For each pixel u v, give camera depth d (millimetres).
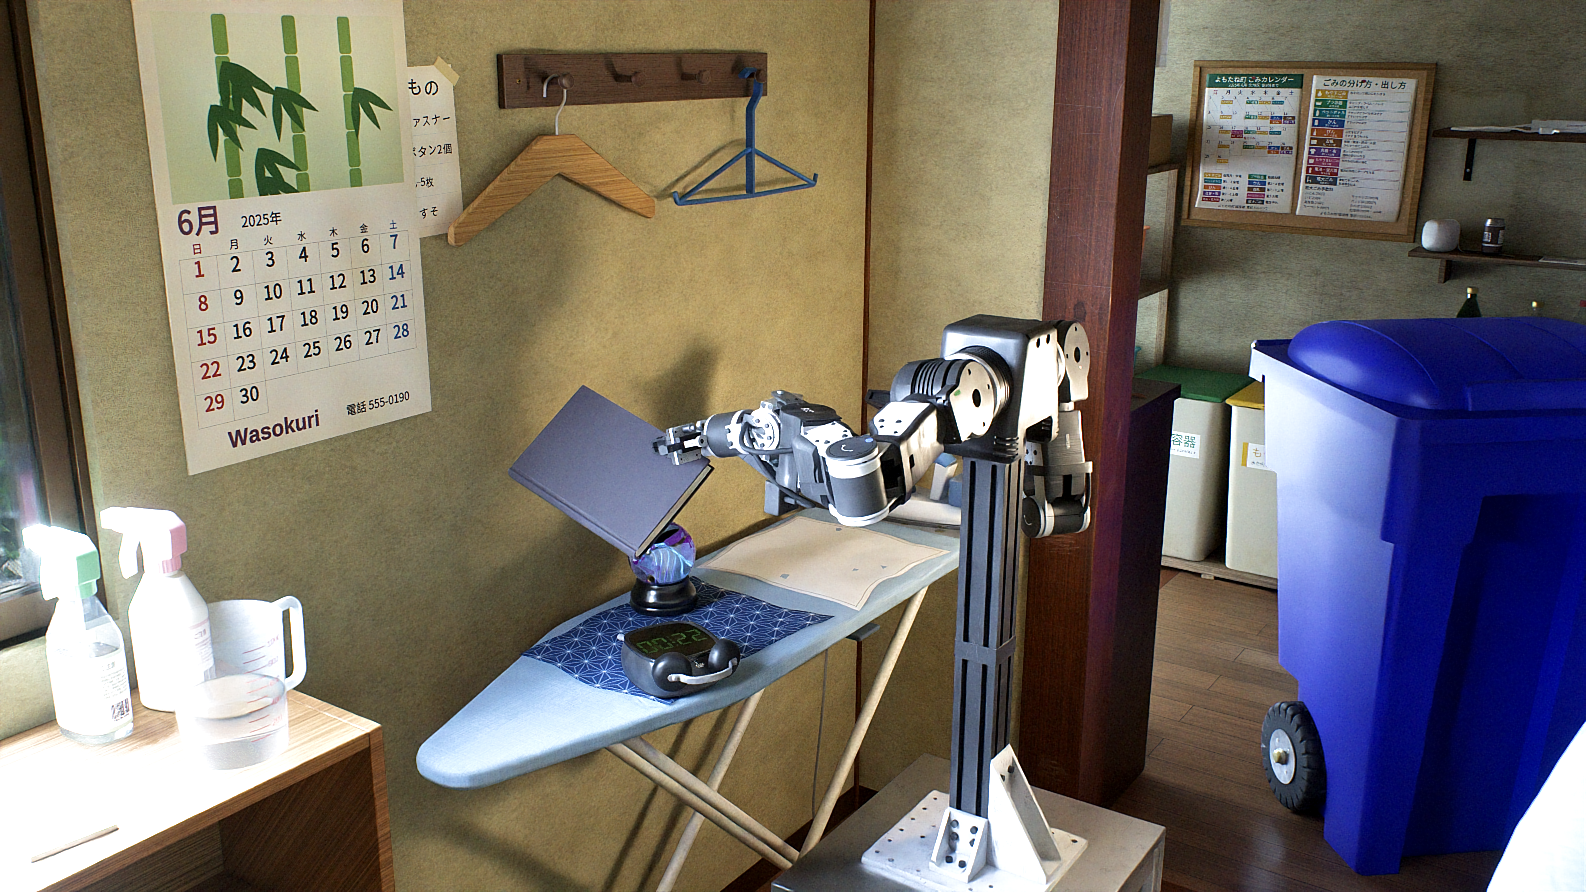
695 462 1805
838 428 1574
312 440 1688
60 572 1385
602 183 1997
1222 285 4560
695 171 2228
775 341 2489
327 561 1747
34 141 1392
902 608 2837
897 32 2560
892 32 2565
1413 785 2724
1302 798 2941
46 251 1422
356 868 1519
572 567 2132
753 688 1862
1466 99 4042
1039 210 2479
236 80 1534
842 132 2563
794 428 1607
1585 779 623
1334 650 2806
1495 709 2754
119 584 1519
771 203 2413
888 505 1528
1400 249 4231
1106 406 2495
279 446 1650
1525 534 2623
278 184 1597
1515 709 2761
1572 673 2679
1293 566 2954
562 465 1850
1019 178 2487
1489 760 2796
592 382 2104
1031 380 1758
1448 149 4097
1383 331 2651
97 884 1545
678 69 2133
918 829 2048
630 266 2134
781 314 2492
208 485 1591
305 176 1625
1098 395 2485
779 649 1945
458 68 1796
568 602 2137
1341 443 2649
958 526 2474
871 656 2908
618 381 2153
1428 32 4059
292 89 1593
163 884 1615
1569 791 630
